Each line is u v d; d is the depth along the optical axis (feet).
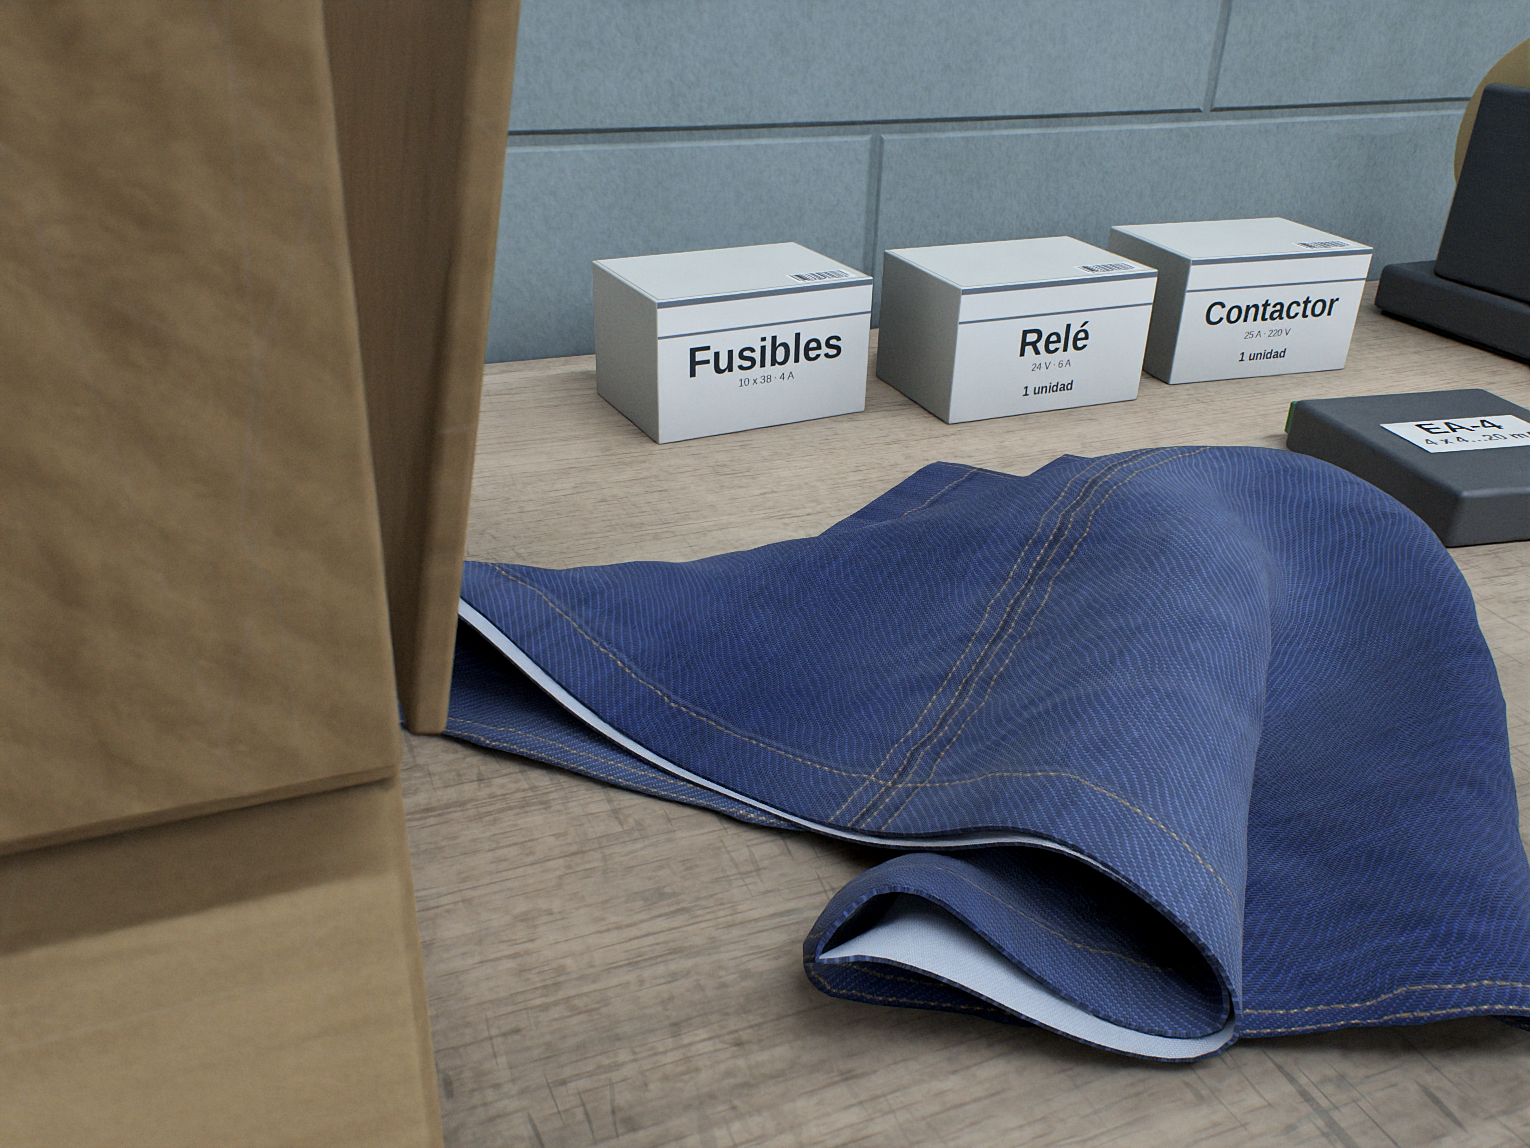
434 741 1.129
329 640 0.264
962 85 2.157
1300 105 2.427
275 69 0.199
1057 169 2.293
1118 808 0.870
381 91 0.366
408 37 0.325
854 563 1.304
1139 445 1.808
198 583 0.246
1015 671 1.081
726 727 1.118
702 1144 0.772
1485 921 0.868
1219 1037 0.826
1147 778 0.897
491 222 0.276
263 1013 0.322
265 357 0.225
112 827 0.286
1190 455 1.346
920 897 0.879
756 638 1.222
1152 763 0.911
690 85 1.990
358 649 0.268
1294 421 1.781
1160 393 2.008
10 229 0.199
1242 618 1.062
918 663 1.163
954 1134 0.784
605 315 1.840
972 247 1.984
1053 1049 0.844
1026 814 0.871
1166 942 0.903
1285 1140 0.788
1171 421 1.898
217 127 0.201
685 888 0.970
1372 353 2.219
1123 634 1.034
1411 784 0.991
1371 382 2.080
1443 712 1.065
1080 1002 0.827
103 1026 0.307
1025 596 1.174
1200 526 1.147
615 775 1.076
